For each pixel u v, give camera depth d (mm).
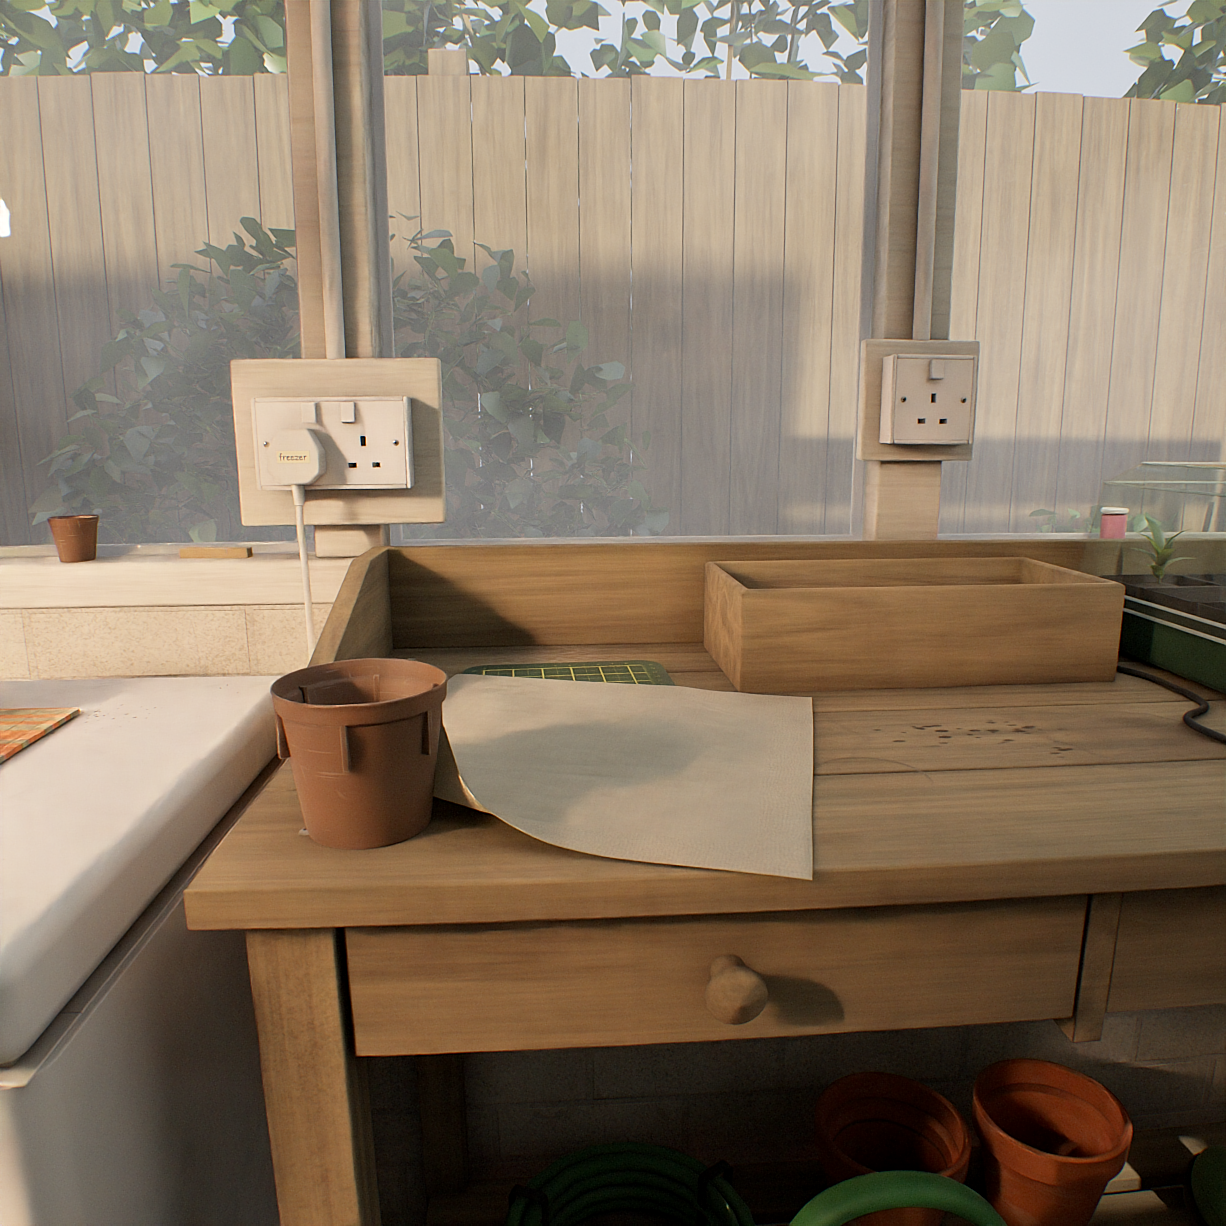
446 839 473
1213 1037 1090
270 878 431
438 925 456
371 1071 1015
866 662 739
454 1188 984
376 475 853
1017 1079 989
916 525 949
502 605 887
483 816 502
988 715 674
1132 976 494
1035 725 650
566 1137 1050
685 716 661
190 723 692
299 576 900
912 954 478
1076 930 483
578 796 524
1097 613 748
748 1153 1073
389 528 948
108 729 677
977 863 445
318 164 824
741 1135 1067
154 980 516
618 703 693
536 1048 474
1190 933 491
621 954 466
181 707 733
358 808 452
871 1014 484
